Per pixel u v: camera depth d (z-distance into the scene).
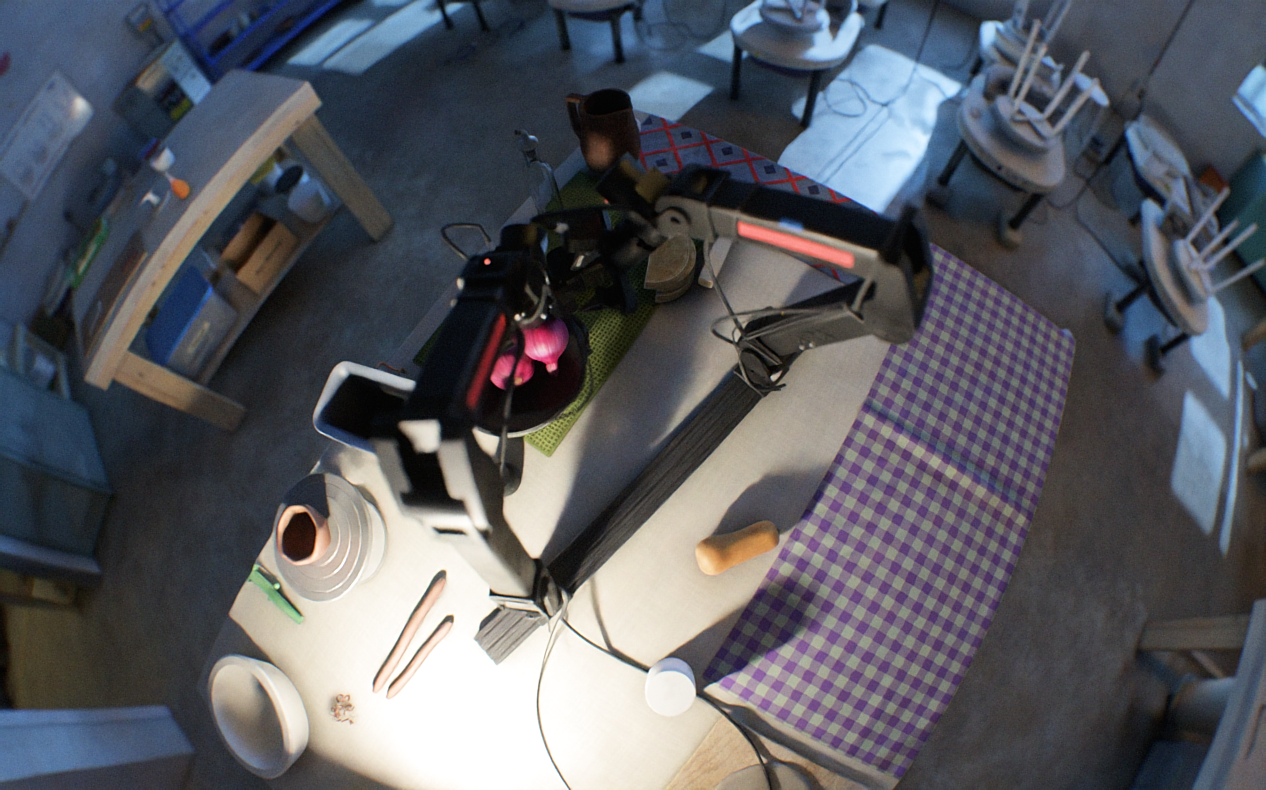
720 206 0.464
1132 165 1.592
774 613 0.686
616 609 0.712
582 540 0.737
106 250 1.194
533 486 0.789
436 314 0.921
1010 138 1.455
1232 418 1.278
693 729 0.638
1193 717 0.679
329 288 1.988
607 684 0.674
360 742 0.655
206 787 1.204
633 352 0.853
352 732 0.661
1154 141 1.331
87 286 1.147
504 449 0.553
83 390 2.086
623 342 0.857
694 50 2.330
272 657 0.713
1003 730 1.129
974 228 1.793
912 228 0.410
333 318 1.926
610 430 0.810
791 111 2.096
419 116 2.354
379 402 0.860
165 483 1.749
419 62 2.590
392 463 0.364
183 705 1.360
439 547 0.767
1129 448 1.384
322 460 0.840
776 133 2.047
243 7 2.578
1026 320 0.801
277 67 3.036
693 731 0.637
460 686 0.686
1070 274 1.677
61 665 1.378
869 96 2.117
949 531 0.693
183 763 1.191
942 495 0.714
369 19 3.042
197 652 1.455
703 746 0.617
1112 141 1.985
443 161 2.183
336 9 3.329
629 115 0.839
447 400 0.373
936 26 2.398
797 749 0.608
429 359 0.408
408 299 1.910
